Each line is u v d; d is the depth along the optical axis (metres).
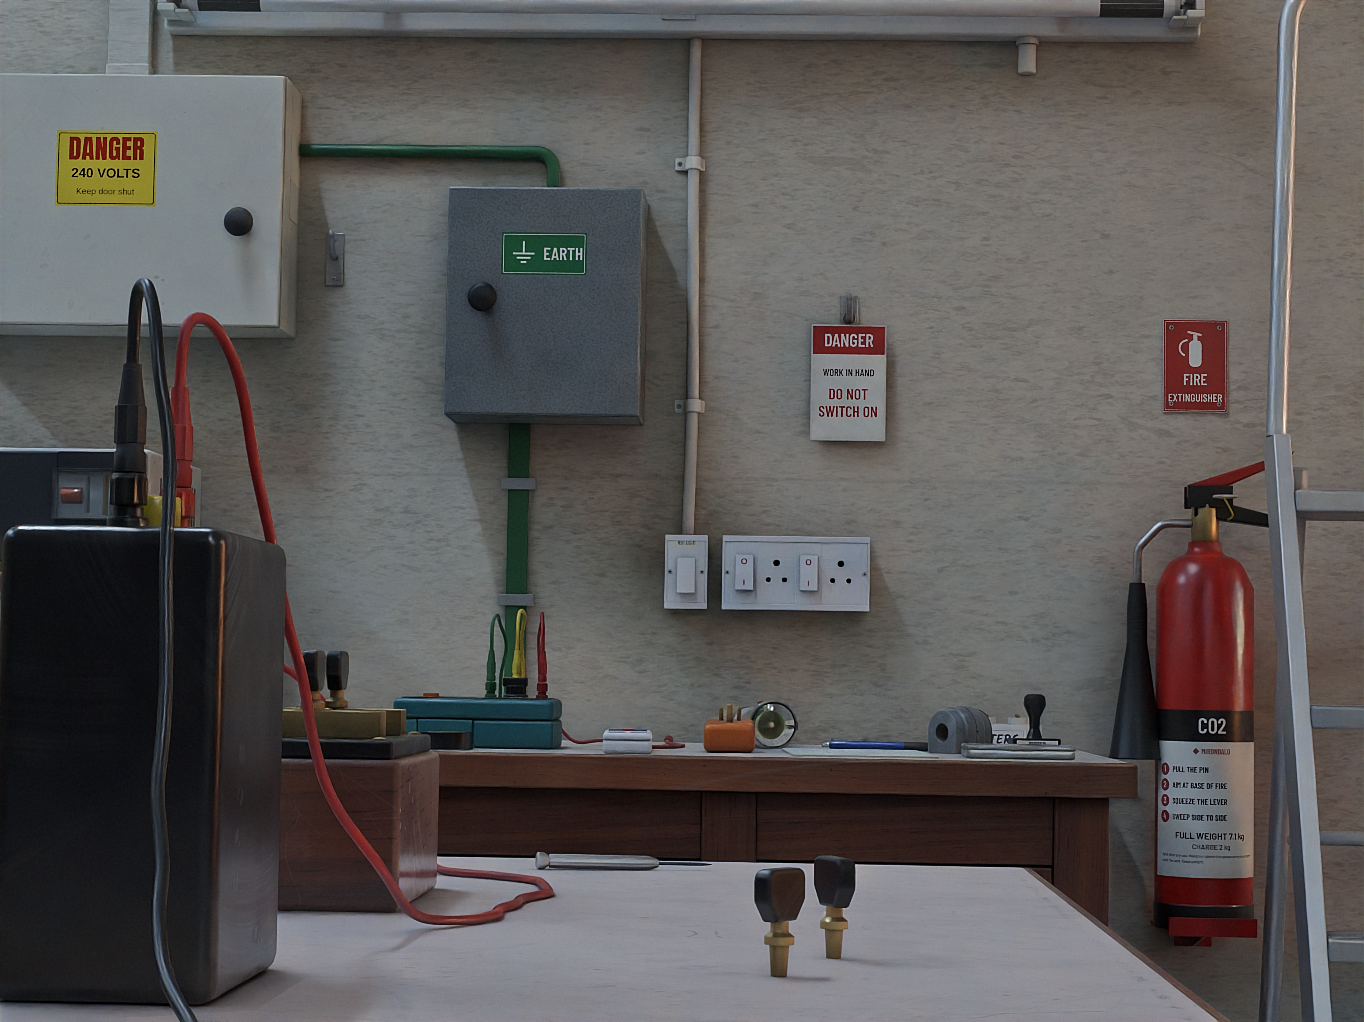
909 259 3.130
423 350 3.144
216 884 0.784
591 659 3.114
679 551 3.073
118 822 0.783
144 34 3.155
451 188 3.045
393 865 1.091
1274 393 2.715
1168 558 3.097
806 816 2.622
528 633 3.119
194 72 3.176
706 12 3.087
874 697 3.099
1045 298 3.121
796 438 3.122
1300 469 2.743
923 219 3.132
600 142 3.152
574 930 1.030
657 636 3.113
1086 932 1.056
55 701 0.786
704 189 3.144
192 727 0.784
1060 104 3.135
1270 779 3.077
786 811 2.623
